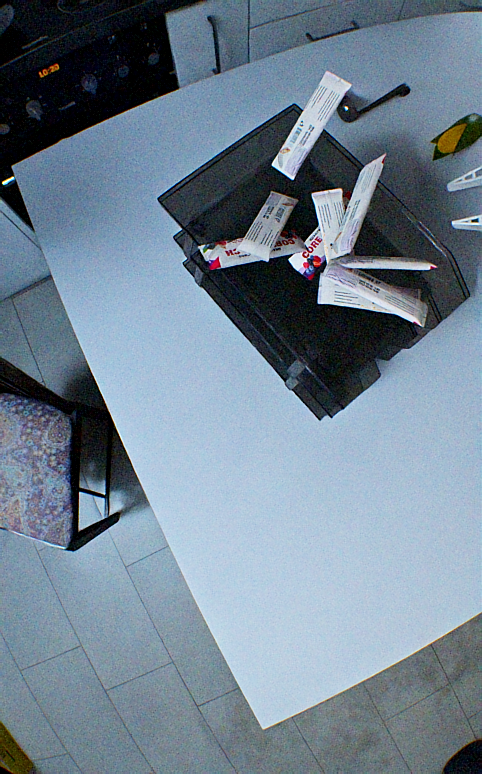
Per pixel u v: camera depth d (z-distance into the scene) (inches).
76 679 53.35
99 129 31.68
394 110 31.81
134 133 31.55
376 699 52.73
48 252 29.96
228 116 31.72
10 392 43.11
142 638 54.36
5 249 49.09
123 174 30.94
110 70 33.83
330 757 51.36
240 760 51.42
